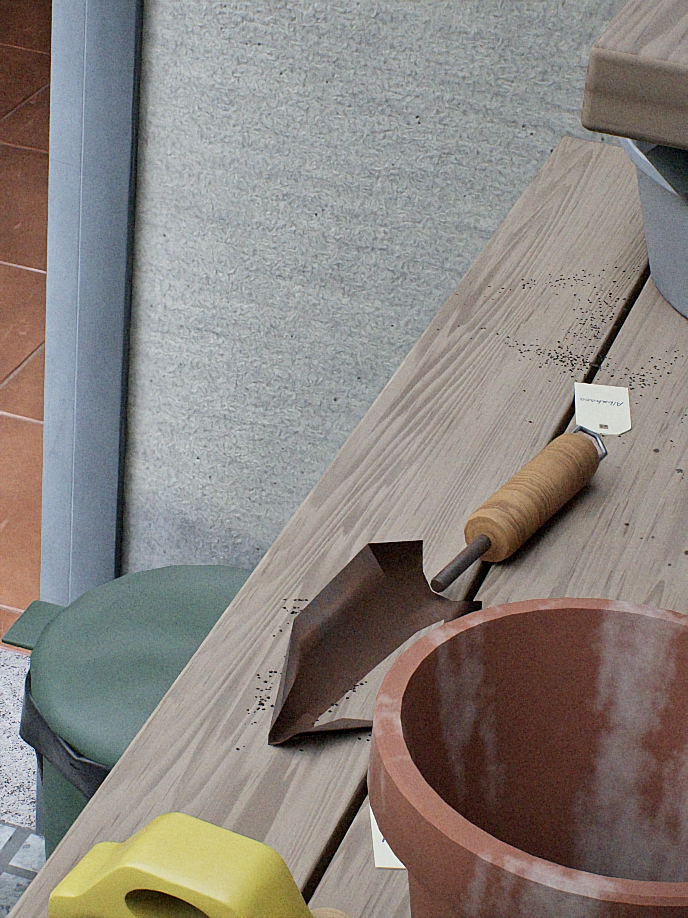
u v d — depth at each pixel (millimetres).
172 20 1768
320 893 925
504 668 861
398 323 1825
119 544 2008
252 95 1776
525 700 869
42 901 908
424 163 1755
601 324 1383
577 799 888
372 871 939
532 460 1188
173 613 1792
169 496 1973
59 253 1894
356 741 1013
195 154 1815
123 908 848
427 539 1160
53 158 1855
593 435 1232
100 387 1934
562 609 862
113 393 1933
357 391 1866
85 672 1718
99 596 1808
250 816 963
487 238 1767
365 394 1865
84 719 1677
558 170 1579
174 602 1805
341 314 1838
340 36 1730
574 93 1691
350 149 1770
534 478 1165
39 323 3091
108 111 1812
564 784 885
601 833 891
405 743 785
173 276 1872
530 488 1157
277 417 1902
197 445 1940
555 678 870
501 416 1275
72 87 1819
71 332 1925
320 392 1878
